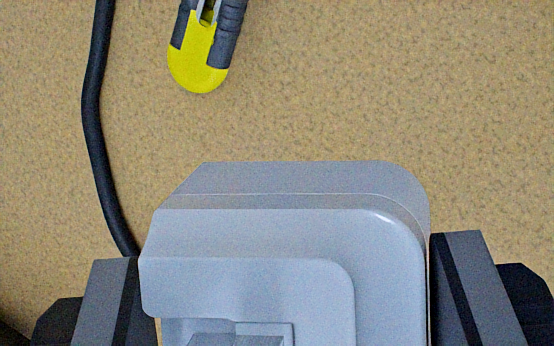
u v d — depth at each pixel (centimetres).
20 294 44.2
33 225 42.3
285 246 14.2
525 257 31.9
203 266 14.2
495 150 31.1
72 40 37.7
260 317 14.2
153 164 37.9
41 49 38.6
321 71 33.1
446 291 13.9
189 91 35.9
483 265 13.9
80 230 41.0
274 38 33.5
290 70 33.6
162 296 14.4
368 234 14.5
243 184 16.1
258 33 33.7
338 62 32.7
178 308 14.4
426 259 15.1
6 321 45.3
